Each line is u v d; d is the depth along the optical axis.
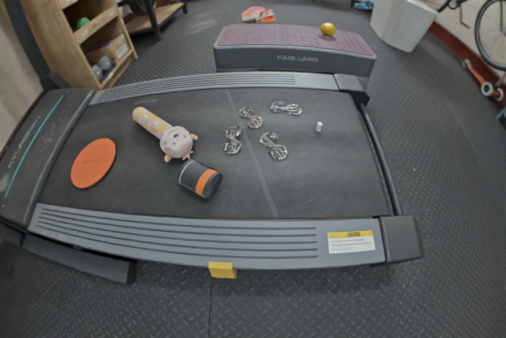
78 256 0.434
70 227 0.379
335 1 1.842
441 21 1.400
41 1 0.332
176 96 0.605
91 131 0.550
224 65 0.734
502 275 0.372
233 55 0.695
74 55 0.617
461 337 0.311
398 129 0.712
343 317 0.408
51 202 0.417
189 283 0.460
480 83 1.076
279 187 0.434
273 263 0.352
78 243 0.360
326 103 0.571
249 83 0.615
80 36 0.584
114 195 0.429
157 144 0.504
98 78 0.809
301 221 0.393
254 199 0.421
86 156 0.484
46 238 0.495
